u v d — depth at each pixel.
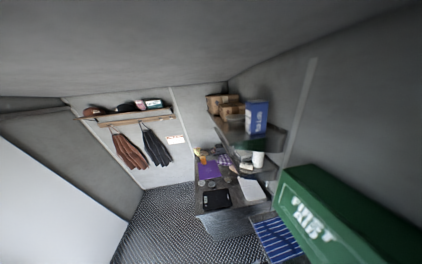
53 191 0.846
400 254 0.201
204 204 0.859
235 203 0.858
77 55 0.262
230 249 1.159
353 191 0.316
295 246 0.585
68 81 0.550
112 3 0.124
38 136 0.865
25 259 0.665
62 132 1.018
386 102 0.234
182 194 1.831
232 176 1.116
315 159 0.424
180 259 1.126
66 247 0.842
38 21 0.140
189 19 0.168
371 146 0.271
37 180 0.783
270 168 0.675
